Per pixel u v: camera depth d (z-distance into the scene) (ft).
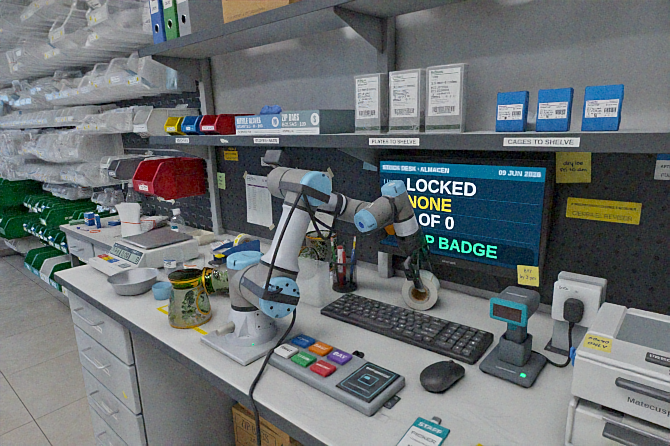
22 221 12.436
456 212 3.779
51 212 9.258
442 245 3.936
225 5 4.404
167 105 7.284
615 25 3.054
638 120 3.073
